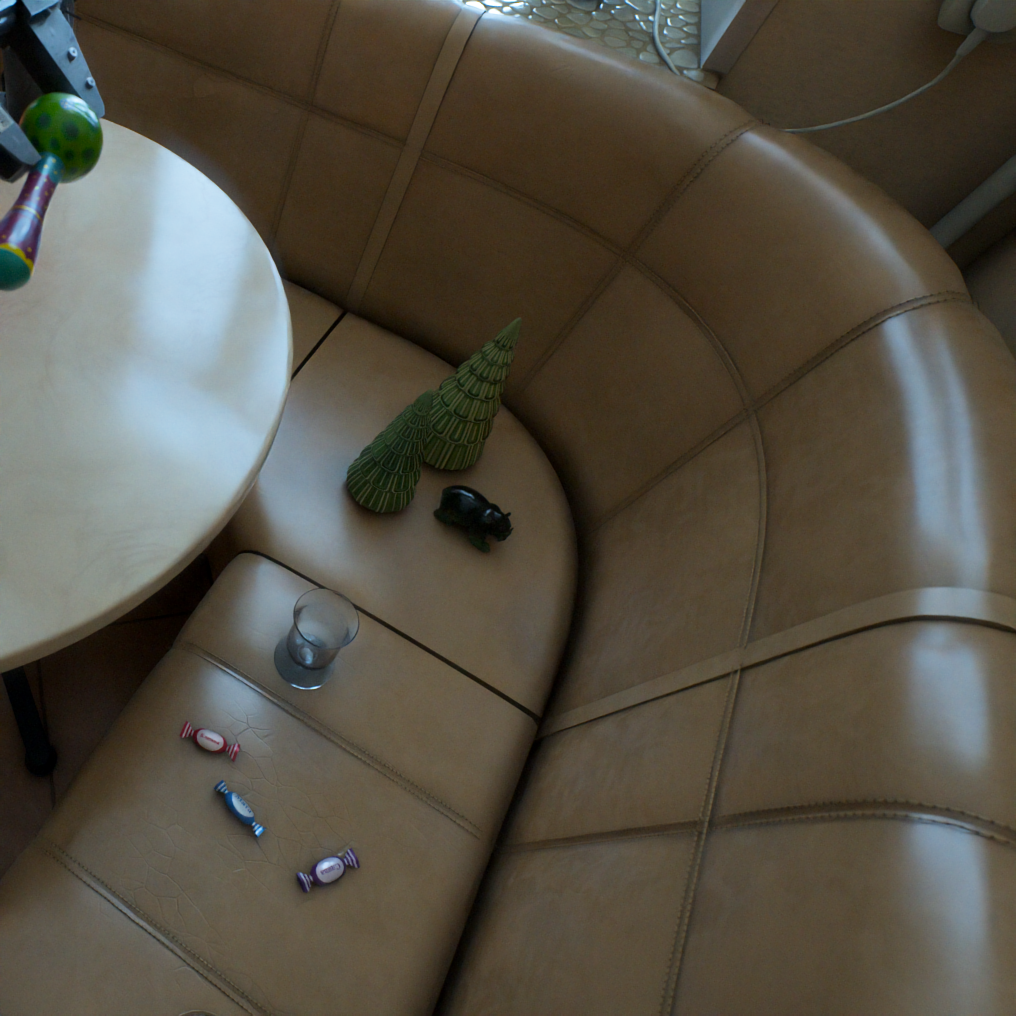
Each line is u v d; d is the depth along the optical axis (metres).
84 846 0.732
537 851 0.709
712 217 0.814
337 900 0.714
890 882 0.400
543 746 0.822
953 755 0.423
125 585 0.577
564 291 0.982
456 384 0.933
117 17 1.128
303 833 0.745
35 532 0.599
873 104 0.838
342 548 0.936
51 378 0.691
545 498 1.006
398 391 1.092
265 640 0.860
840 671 0.506
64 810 0.759
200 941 0.690
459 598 0.907
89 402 0.678
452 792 0.781
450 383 0.944
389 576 0.917
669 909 0.519
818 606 0.569
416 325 1.161
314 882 0.713
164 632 1.343
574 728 0.787
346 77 0.995
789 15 0.827
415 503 0.980
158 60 1.134
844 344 0.690
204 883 0.714
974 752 0.420
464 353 1.135
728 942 0.456
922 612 0.491
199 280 0.780
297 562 0.925
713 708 0.605
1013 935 0.365
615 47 0.917
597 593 0.903
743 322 0.795
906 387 0.614
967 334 0.616
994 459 0.540
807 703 0.513
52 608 0.563
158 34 1.108
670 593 0.759
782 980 0.412
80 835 0.738
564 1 0.979
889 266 0.679
